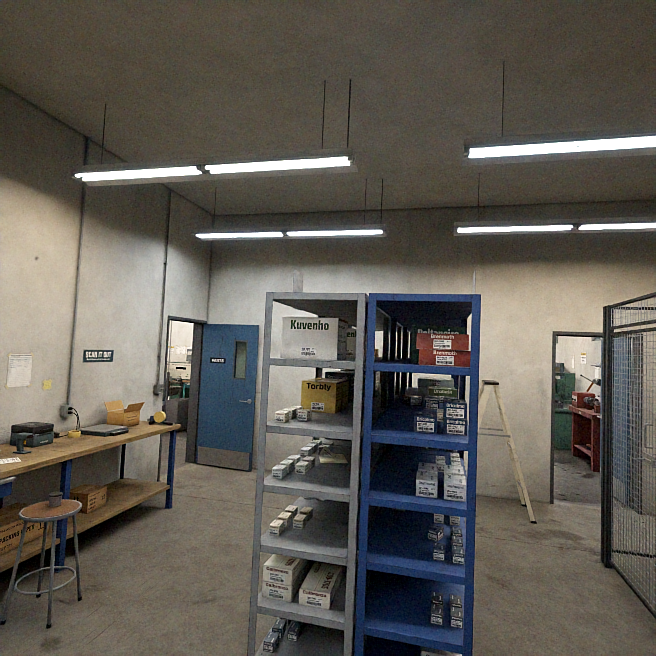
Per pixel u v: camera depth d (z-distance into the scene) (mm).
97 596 3069
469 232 4919
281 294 1977
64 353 4193
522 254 5707
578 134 2795
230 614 2925
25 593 2722
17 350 3728
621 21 2600
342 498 1856
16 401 3734
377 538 2044
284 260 6486
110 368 4782
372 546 1958
